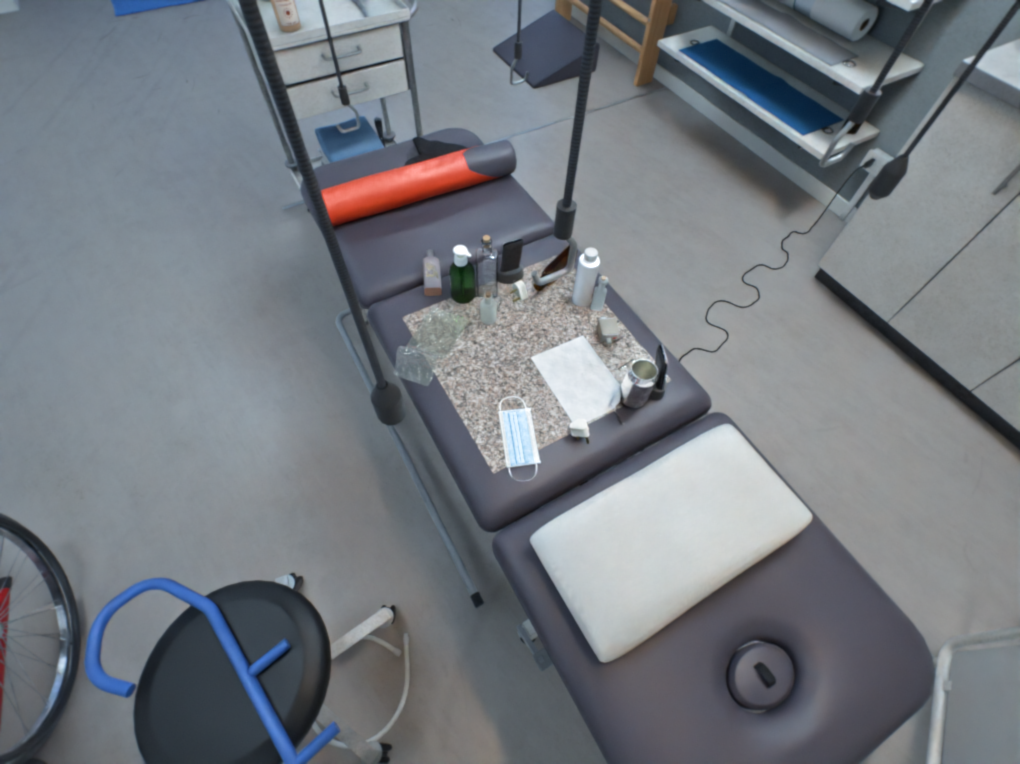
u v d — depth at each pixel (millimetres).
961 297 1704
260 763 912
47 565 1399
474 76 3050
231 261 2198
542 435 1117
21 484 1651
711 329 2053
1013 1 1656
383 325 1281
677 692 864
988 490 1709
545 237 1468
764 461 1036
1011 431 1792
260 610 1038
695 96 2878
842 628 922
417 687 1373
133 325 2003
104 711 1330
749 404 1869
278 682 971
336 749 1297
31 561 1525
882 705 861
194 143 2640
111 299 2071
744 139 2716
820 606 942
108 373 1883
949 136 1554
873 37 2031
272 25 1633
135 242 2247
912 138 1640
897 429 1826
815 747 828
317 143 2662
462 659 1411
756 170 2618
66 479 1663
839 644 909
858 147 2247
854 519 1646
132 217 2333
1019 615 1502
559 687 1380
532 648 1201
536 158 2633
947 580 1551
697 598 889
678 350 1994
